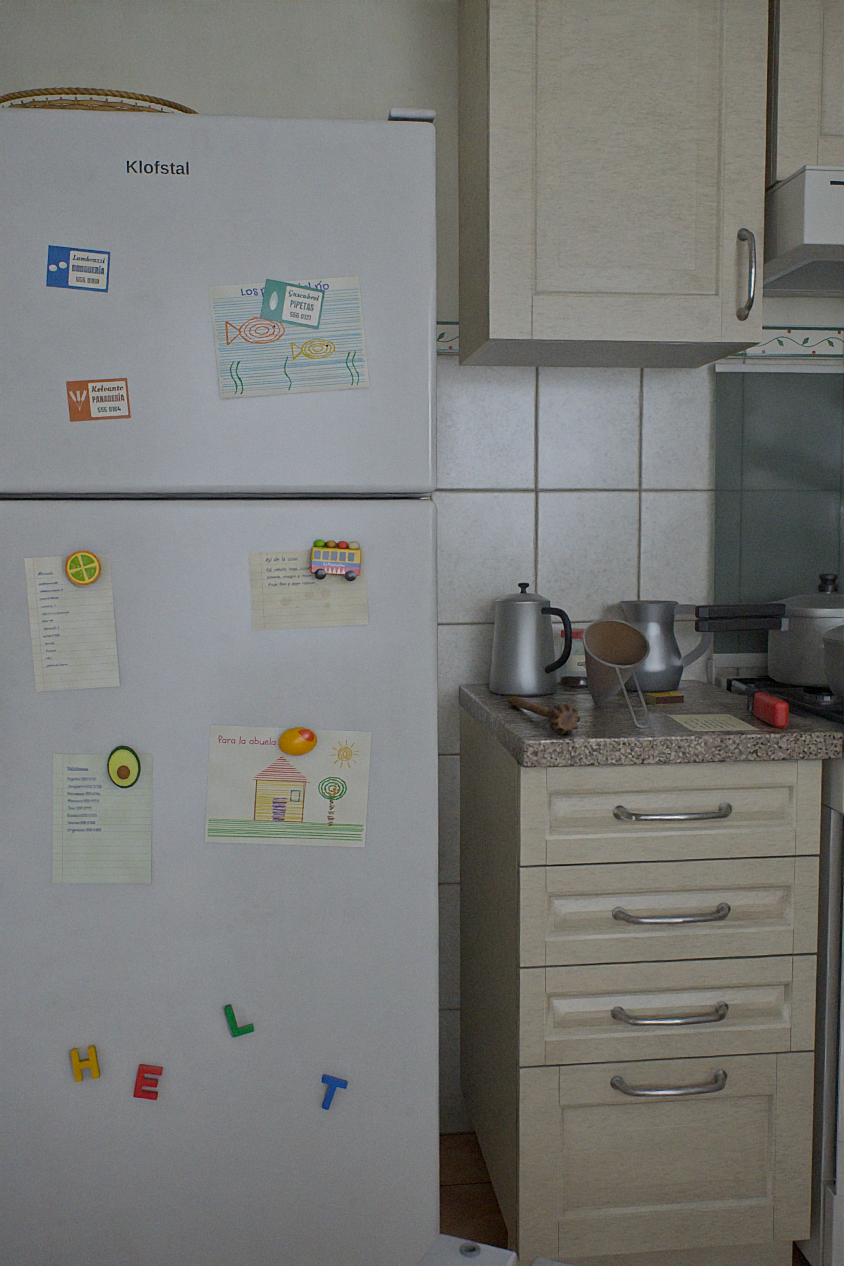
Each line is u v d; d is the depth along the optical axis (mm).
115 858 1569
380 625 1584
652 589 2343
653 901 1792
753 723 1837
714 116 1963
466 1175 2244
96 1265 1615
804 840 1806
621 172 1947
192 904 1587
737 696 2128
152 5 2146
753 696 1898
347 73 2196
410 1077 1643
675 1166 1829
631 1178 1822
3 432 1507
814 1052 1884
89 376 1513
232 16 2164
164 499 1605
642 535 2332
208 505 1546
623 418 2307
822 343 2339
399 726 1599
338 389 1549
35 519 1521
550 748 1708
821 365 2311
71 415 1514
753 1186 1851
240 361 1532
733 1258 1923
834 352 2344
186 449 1535
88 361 1512
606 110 1935
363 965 1622
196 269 1517
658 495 2328
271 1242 1641
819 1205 1875
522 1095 1789
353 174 1529
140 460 1530
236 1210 1631
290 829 1593
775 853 1802
